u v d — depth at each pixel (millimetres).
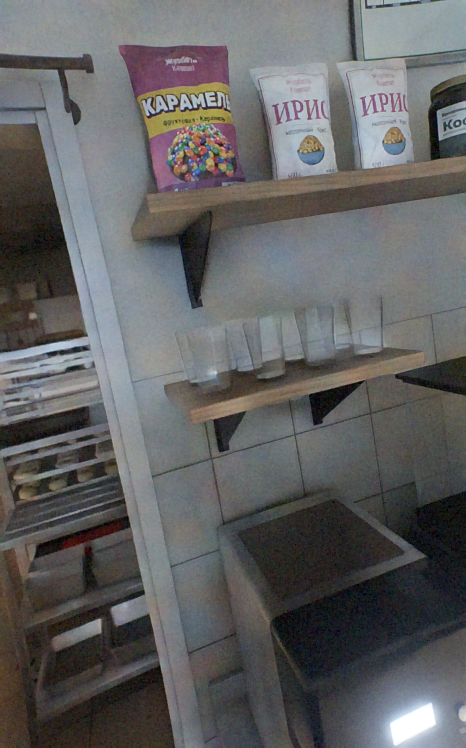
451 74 1072
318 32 966
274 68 821
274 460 1031
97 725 2106
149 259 904
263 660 750
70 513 1985
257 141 948
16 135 859
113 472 2484
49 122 819
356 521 854
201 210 692
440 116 904
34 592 1994
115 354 890
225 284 956
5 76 804
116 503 2043
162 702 2134
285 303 1002
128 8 852
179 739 1021
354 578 711
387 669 573
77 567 2147
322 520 877
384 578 700
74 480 2513
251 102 936
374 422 1103
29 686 1967
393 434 1123
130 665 2128
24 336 9756
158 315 919
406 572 705
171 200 650
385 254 1067
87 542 2434
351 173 732
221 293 955
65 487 2382
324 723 551
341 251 1032
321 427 1060
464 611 616
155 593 975
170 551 976
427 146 1072
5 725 2242
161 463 951
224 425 925
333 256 1027
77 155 836
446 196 1102
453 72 1073
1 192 5317
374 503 1125
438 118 908
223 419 922
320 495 988
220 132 760
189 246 881
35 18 811
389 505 1139
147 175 888
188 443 965
